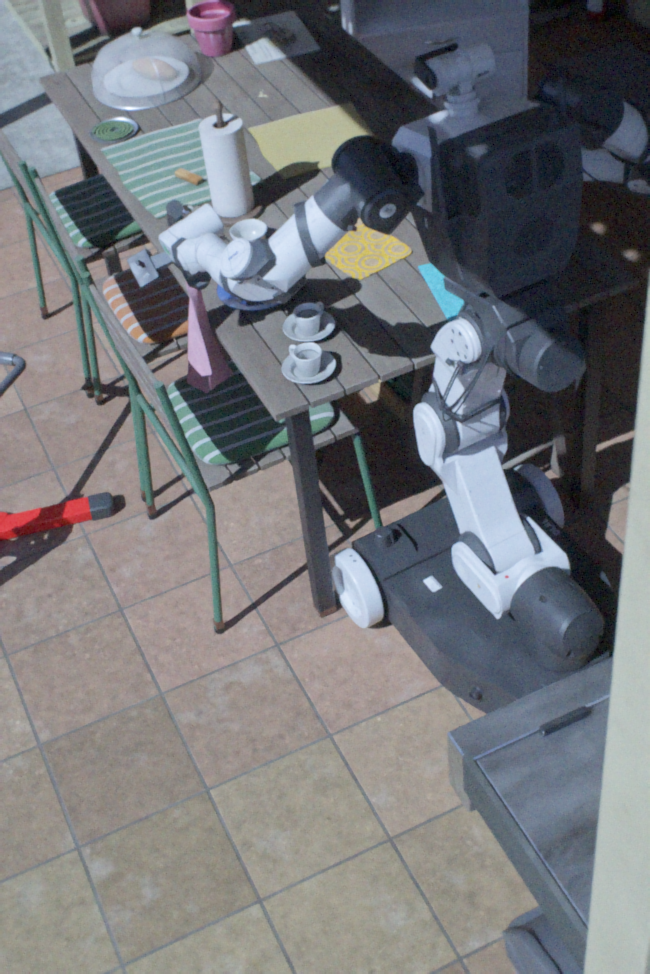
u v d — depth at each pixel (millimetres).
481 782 1914
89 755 3054
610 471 3573
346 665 3176
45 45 5413
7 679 3238
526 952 2131
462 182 2258
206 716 3104
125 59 3953
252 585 3390
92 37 5430
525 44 4221
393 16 4162
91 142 3629
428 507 3267
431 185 2286
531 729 1972
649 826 1101
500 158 2182
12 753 3077
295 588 3369
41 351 4193
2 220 4784
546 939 2133
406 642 3211
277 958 2655
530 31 5489
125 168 3500
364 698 3101
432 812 2865
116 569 3474
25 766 3047
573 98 2360
